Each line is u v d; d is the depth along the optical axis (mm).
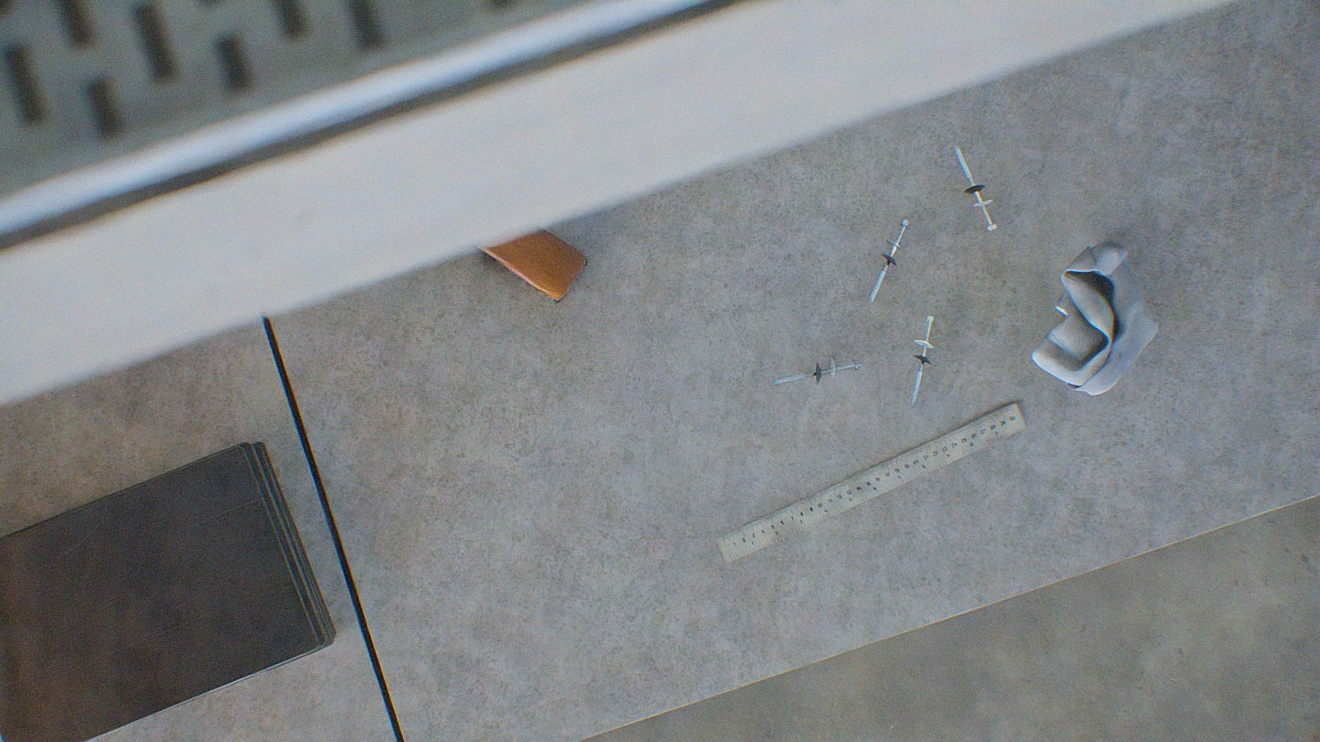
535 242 1571
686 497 1600
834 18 488
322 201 493
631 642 1594
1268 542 2383
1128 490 1595
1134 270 1605
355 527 1603
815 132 526
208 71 461
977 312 1605
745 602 1594
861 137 1616
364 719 1594
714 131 517
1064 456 1597
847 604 1593
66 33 463
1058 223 1609
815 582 1594
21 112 462
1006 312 1605
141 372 1614
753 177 1615
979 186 1592
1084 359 1576
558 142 500
